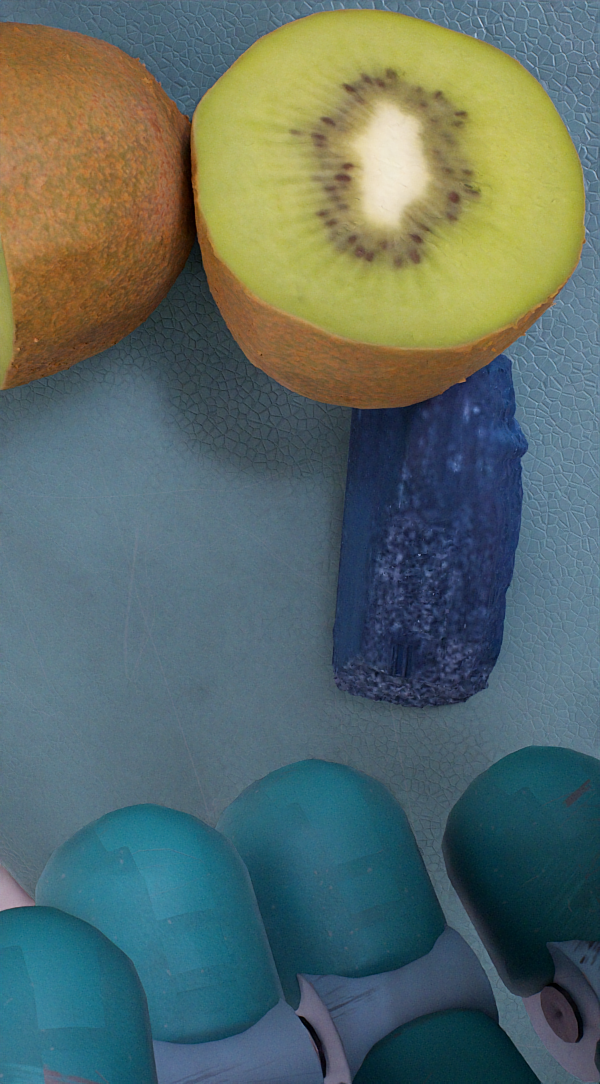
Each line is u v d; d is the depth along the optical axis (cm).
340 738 27.1
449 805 26.9
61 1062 11.2
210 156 20.5
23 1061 11.1
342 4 23.5
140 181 20.9
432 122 21.2
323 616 26.5
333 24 21.9
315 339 19.6
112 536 27.1
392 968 15.5
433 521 23.5
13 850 29.9
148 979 13.8
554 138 21.4
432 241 20.2
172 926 14.0
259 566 26.6
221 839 14.8
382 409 23.8
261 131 20.8
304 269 19.8
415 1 23.2
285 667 27.0
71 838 14.8
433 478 23.3
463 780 26.7
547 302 20.3
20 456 27.2
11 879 37.4
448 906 27.5
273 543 26.4
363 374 20.0
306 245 20.0
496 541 23.6
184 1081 13.3
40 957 11.6
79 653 28.0
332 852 15.8
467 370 20.6
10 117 19.9
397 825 16.4
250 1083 13.5
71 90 20.4
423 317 19.6
